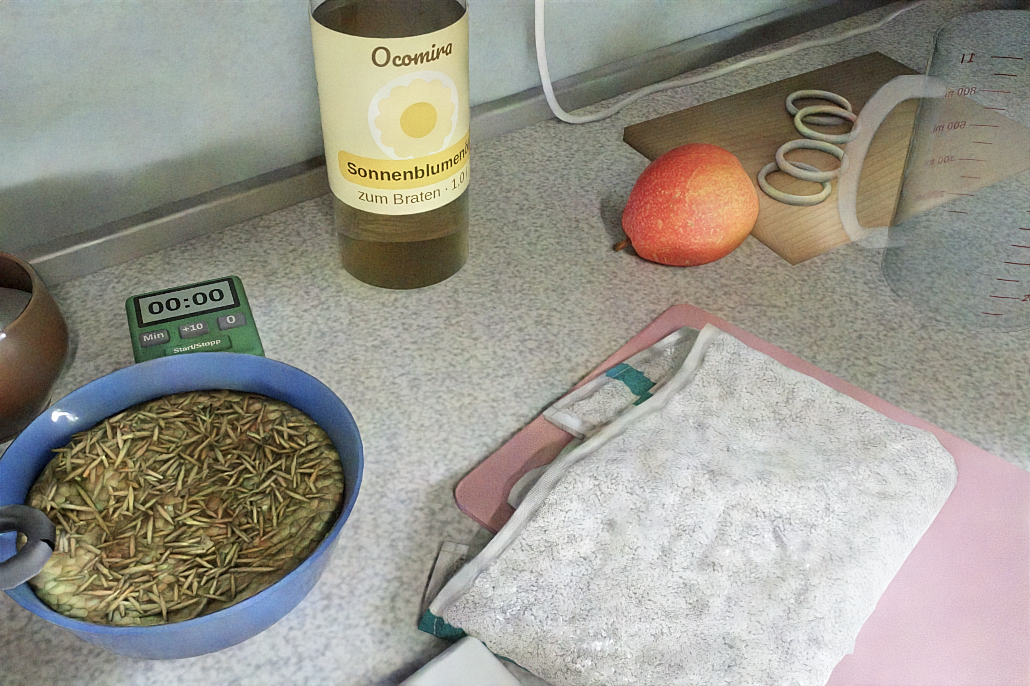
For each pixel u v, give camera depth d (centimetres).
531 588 41.2
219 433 42.9
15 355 45.7
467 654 39.0
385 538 45.4
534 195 67.3
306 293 58.7
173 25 55.9
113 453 41.0
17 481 40.0
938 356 55.8
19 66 52.2
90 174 57.7
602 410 50.1
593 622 39.6
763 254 62.8
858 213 64.6
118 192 59.4
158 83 57.2
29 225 57.2
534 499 43.8
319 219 64.5
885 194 66.4
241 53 59.2
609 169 70.0
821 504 43.0
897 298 59.7
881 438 46.6
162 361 44.3
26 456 40.7
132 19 54.4
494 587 41.3
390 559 44.5
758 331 57.1
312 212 65.1
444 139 52.7
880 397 53.2
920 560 44.6
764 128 72.7
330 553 38.6
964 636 41.7
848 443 46.7
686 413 48.8
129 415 43.7
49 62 53.0
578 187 68.2
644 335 55.9
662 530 41.7
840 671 40.3
